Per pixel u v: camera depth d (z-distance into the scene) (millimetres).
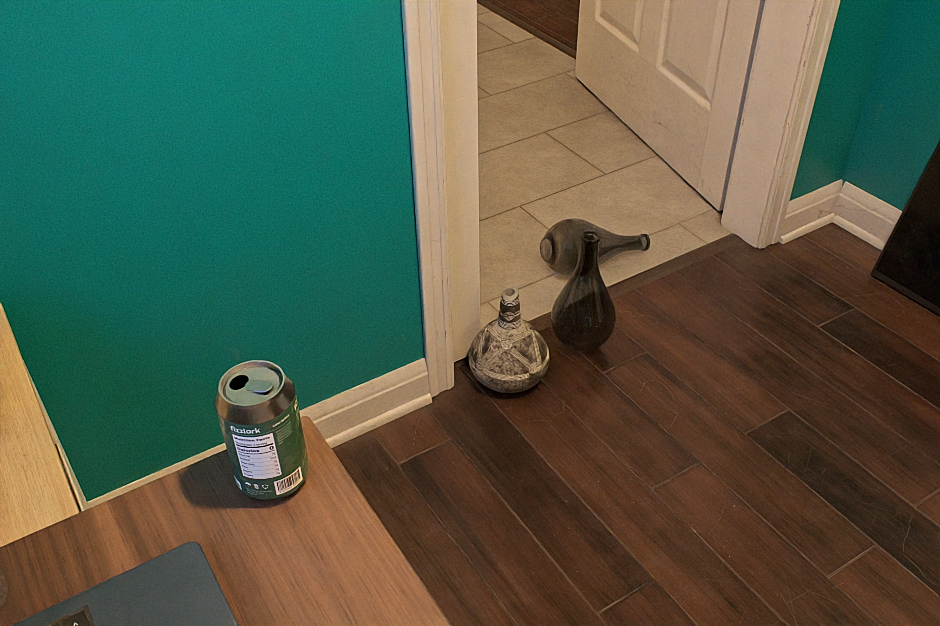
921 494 1723
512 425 1877
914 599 1553
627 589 1575
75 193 1294
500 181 2617
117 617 707
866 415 1881
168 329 1503
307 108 1418
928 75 2075
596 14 2863
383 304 1736
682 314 2141
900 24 2089
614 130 2835
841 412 1888
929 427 1852
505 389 1895
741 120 2230
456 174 1714
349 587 737
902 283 2170
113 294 1413
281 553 764
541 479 1765
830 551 1628
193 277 1474
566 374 1991
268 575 747
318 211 1535
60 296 1367
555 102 2989
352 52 1407
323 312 1665
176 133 1325
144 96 1271
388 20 1411
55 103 1213
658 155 2711
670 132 2596
